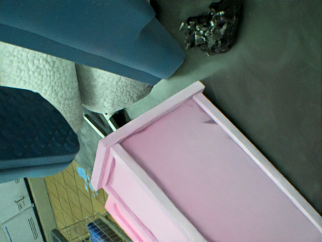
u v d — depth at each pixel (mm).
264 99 261
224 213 265
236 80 272
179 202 264
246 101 274
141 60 101
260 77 255
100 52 85
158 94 345
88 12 70
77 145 139
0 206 4553
